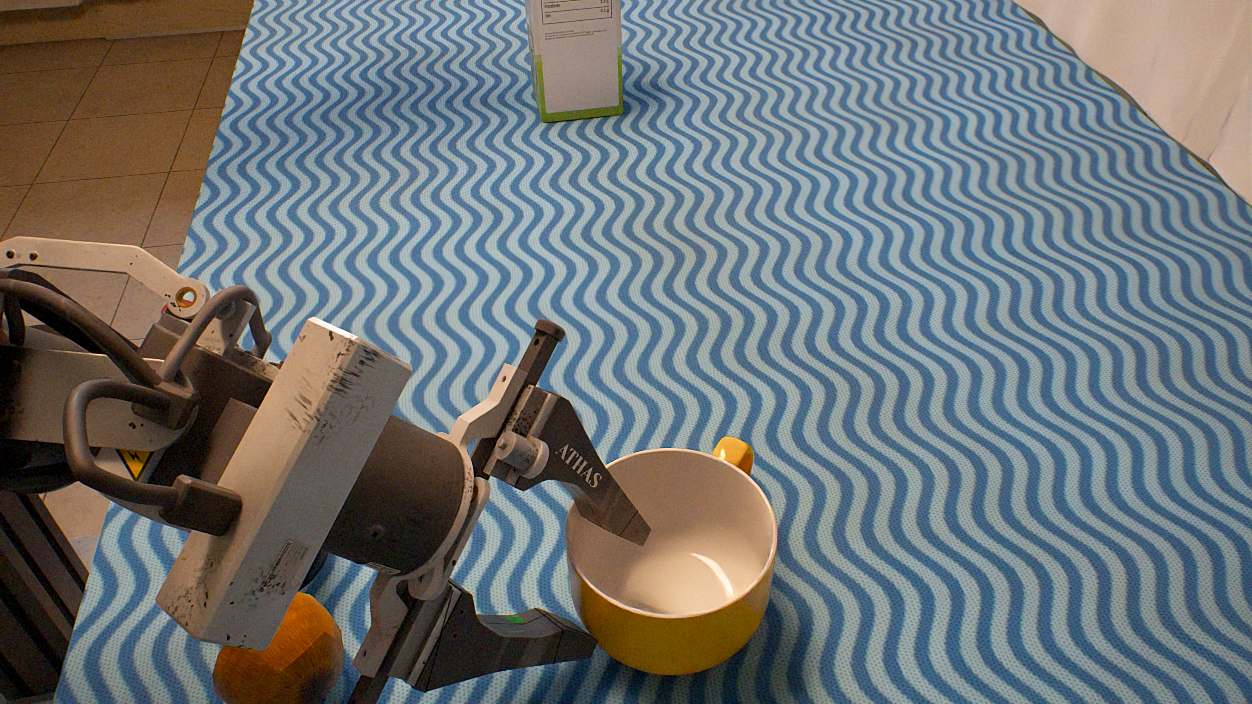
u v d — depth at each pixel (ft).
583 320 2.123
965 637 1.534
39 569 2.078
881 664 1.502
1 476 1.052
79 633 1.567
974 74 2.945
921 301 2.151
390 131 2.749
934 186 2.492
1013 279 2.203
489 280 2.234
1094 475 1.774
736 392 1.949
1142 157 2.578
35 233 6.820
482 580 1.629
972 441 1.841
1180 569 1.621
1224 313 2.103
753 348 2.046
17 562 1.986
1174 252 2.268
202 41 9.106
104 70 8.692
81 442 0.784
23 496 2.081
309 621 1.391
